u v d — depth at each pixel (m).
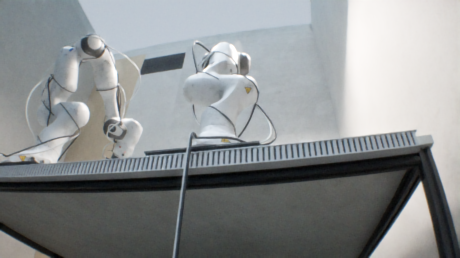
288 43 3.220
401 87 0.973
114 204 0.941
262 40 3.338
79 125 1.176
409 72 0.883
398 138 0.612
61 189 0.816
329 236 1.103
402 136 0.614
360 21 1.368
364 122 1.554
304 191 0.803
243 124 2.659
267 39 3.332
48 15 2.676
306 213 0.922
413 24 0.789
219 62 1.100
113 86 1.356
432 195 0.552
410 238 0.938
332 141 0.649
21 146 2.289
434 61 0.698
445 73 0.647
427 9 0.679
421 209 0.851
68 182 0.808
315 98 2.674
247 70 1.319
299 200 0.848
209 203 0.884
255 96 1.032
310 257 1.350
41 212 1.095
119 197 0.893
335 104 2.433
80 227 1.183
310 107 2.623
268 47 3.240
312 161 0.647
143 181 0.745
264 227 1.027
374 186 0.777
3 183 0.872
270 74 2.974
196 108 2.892
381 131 1.264
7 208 1.126
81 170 0.763
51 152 1.052
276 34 3.360
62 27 2.912
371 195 0.820
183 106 2.945
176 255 0.527
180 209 0.585
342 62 1.953
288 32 3.343
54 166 0.797
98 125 3.046
